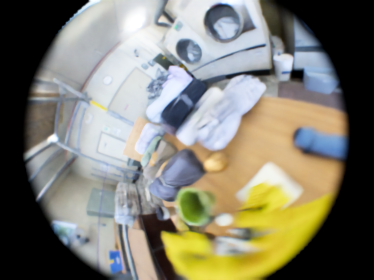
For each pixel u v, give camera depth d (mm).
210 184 257
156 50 1853
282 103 152
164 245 190
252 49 527
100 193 1314
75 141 1130
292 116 118
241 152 230
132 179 2887
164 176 274
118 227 783
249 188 153
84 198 847
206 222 154
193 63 1480
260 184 132
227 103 231
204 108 366
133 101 2182
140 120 1155
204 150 348
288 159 106
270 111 187
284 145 127
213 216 181
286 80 469
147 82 2220
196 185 294
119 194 540
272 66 661
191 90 336
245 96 198
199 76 1886
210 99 366
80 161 1301
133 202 576
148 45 1603
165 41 1029
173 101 356
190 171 267
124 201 522
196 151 378
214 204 195
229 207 168
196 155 352
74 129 1058
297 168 76
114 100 1781
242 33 387
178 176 271
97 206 895
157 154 412
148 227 276
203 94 385
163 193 290
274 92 637
